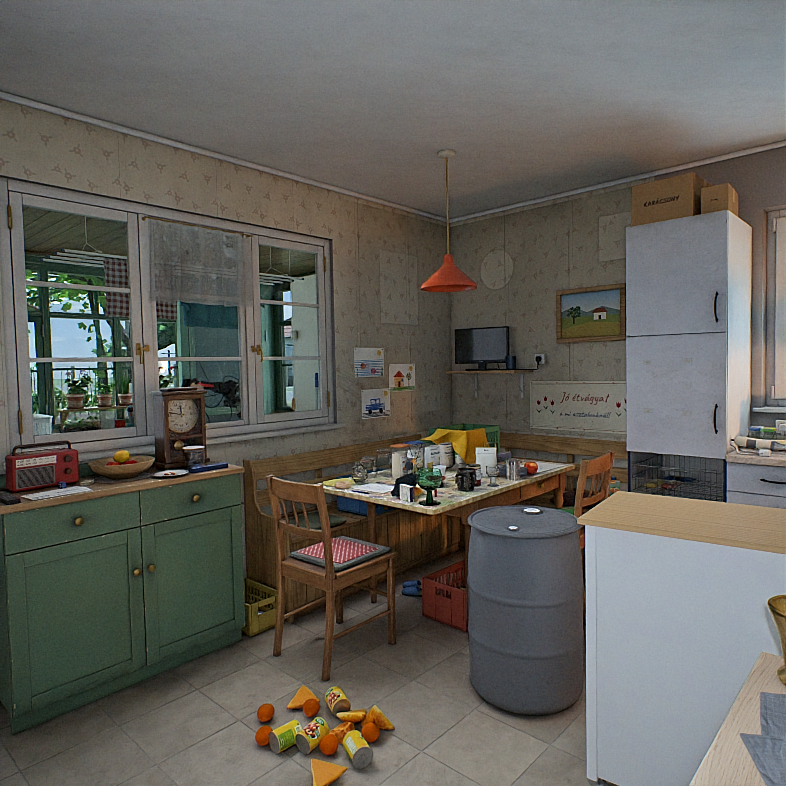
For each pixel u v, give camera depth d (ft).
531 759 6.602
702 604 5.237
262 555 10.713
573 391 13.500
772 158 10.638
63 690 7.534
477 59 7.450
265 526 10.601
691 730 5.344
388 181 12.317
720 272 9.648
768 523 5.488
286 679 8.404
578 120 9.403
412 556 12.746
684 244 10.005
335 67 7.575
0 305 8.111
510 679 7.361
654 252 10.349
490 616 7.486
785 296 10.864
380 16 6.489
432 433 12.399
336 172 11.676
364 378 13.417
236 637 9.583
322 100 8.506
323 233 12.437
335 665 8.769
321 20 6.541
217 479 9.134
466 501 8.931
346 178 12.063
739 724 2.640
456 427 13.169
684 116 9.335
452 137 9.998
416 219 14.697
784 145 10.448
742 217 11.009
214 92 8.190
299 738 6.796
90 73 7.596
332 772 6.293
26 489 7.851
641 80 8.102
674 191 10.218
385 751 6.792
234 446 10.907
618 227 12.615
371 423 13.610
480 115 9.135
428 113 9.022
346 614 10.563
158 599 8.482
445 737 7.024
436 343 15.378
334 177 11.983
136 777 6.445
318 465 12.218
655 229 10.318
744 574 5.028
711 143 10.531
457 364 15.764
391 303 14.056
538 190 13.190
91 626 7.800
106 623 7.944
